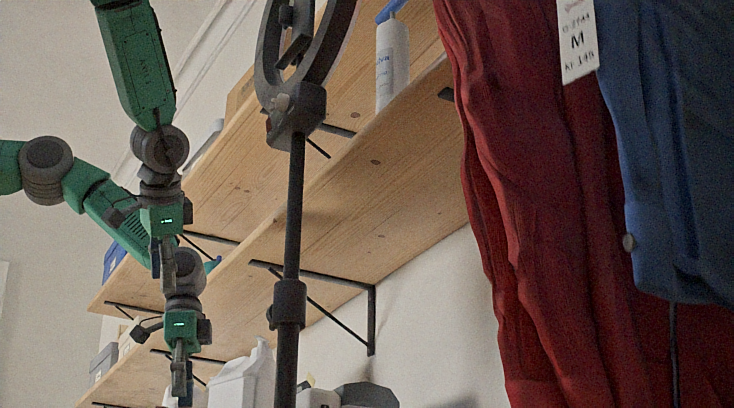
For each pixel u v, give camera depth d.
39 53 3.594
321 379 2.014
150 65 1.288
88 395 2.793
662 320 0.645
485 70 0.606
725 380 0.613
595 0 0.476
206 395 2.161
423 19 1.658
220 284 1.903
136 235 1.568
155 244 1.443
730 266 0.446
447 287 1.635
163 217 1.364
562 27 0.481
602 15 0.470
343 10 1.121
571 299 0.558
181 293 1.516
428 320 1.667
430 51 1.746
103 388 2.703
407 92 1.265
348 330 1.823
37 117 4.037
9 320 4.147
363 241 1.694
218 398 1.807
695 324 0.635
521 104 0.608
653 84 0.478
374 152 1.400
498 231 0.582
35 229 4.381
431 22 1.665
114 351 2.765
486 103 0.596
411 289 1.749
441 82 1.227
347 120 1.976
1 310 4.127
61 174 1.610
